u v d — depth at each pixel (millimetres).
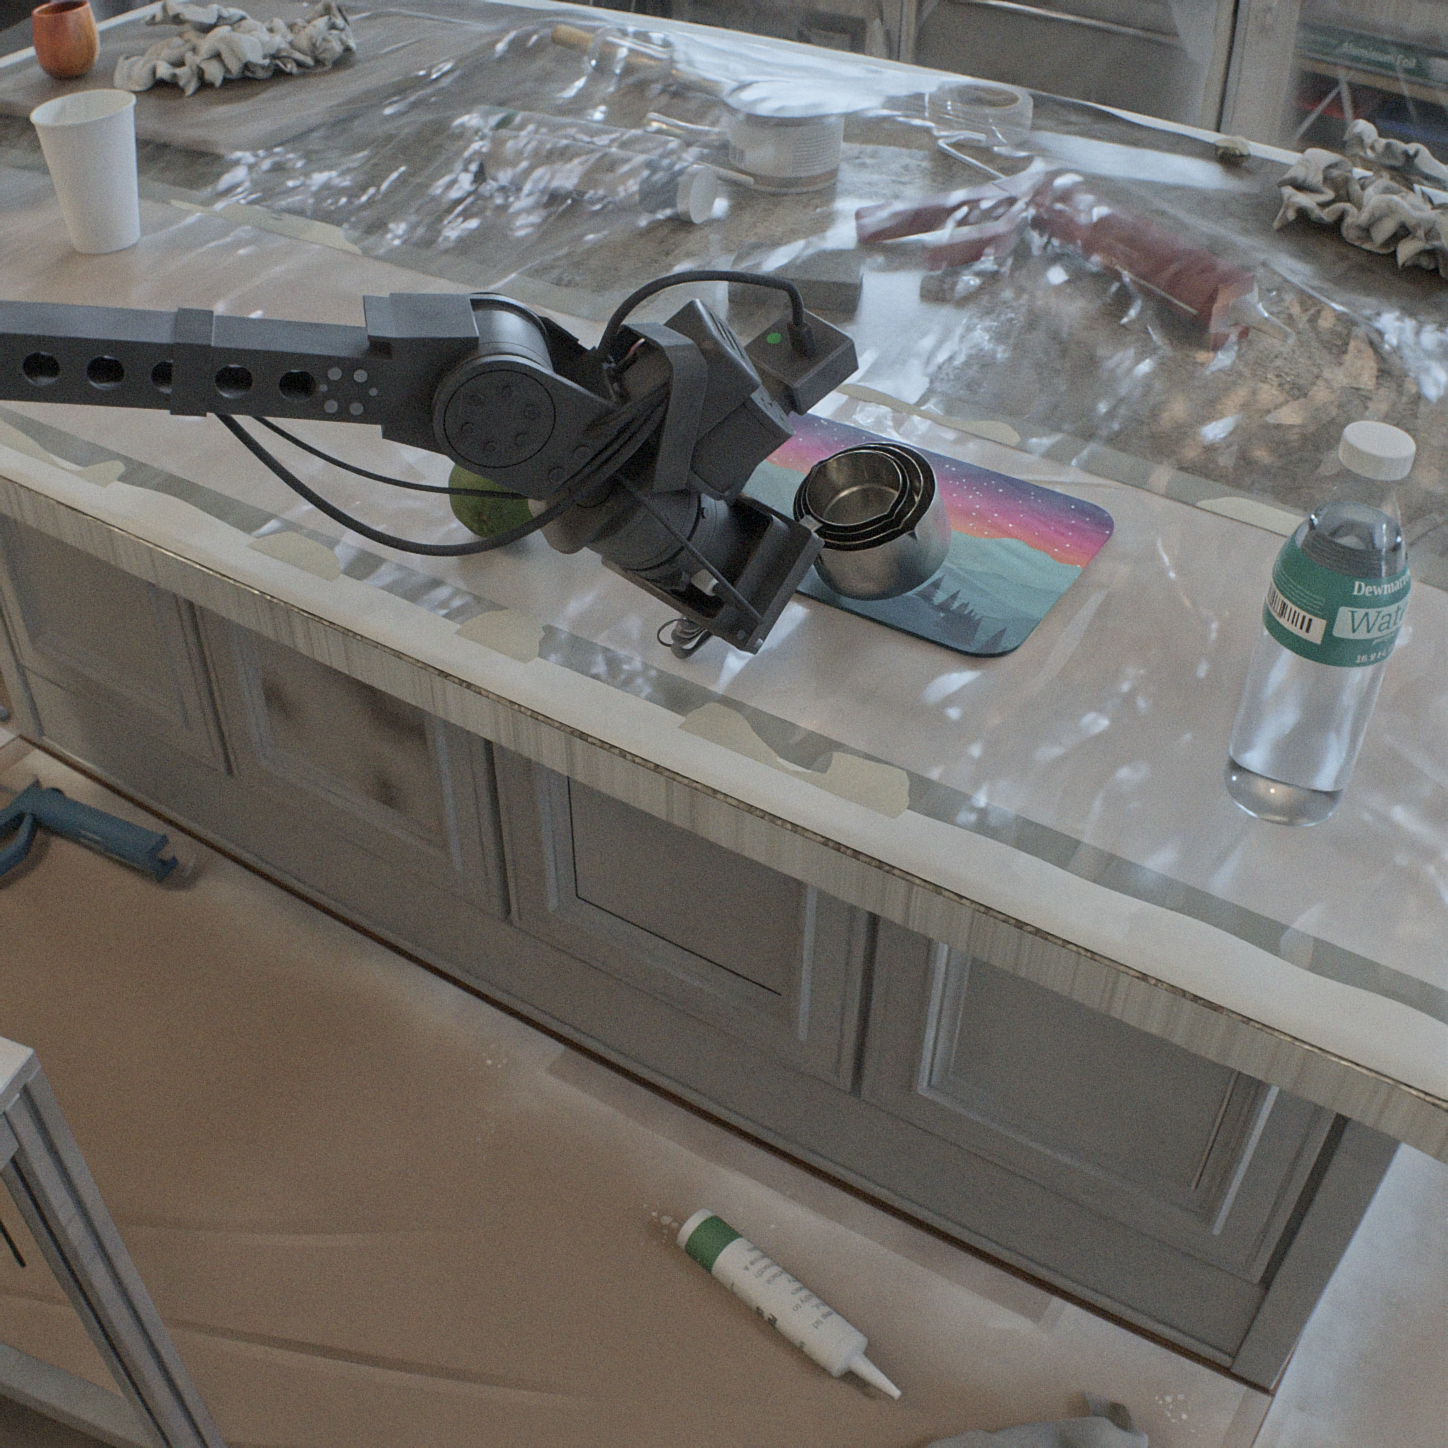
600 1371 1502
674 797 815
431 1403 1470
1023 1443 1414
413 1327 1534
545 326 747
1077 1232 1518
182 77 1610
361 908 1942
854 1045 1534
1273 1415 1454
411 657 882
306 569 944
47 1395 1310
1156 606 925
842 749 823
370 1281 1573
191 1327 1521
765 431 731
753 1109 1707
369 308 690
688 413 706
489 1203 1651
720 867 1509
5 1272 1556
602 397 714
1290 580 706
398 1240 1612
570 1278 1583
